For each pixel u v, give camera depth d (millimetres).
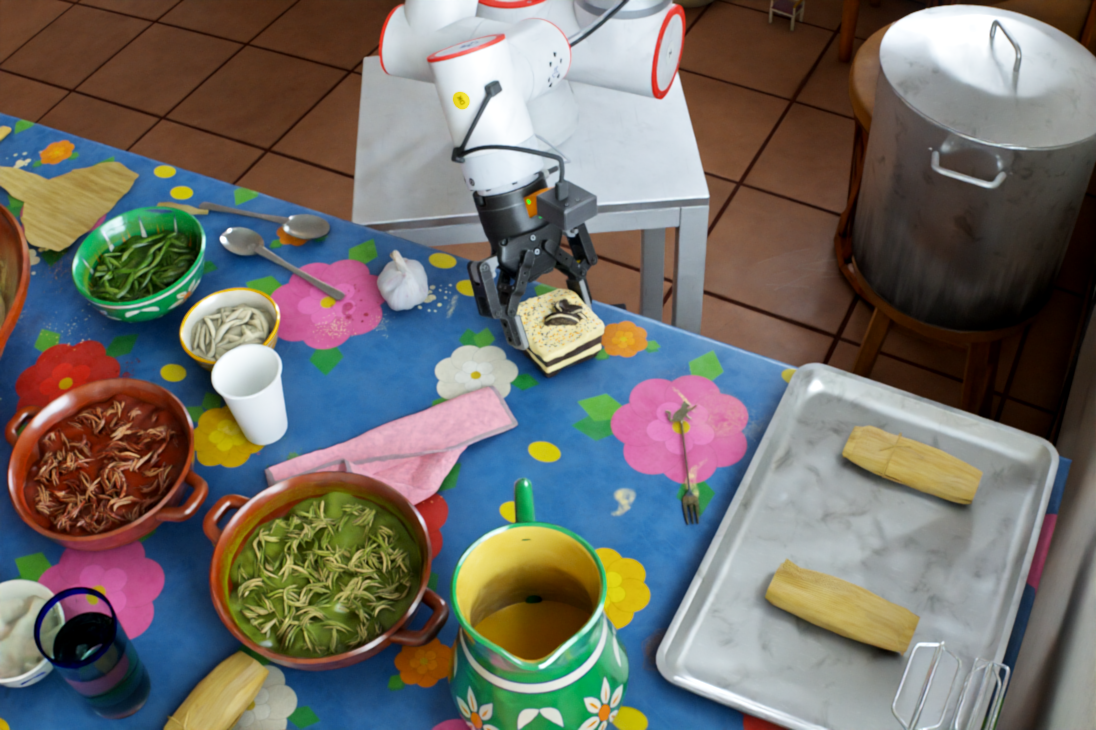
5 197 1477
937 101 1493
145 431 1162
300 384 1262
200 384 1263
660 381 1262
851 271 2410
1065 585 1272
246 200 1457
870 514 1149
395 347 1295
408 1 1252
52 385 1263
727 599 1091
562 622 1000
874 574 1106
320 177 2660
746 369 1272
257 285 1359
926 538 1130
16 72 3003
